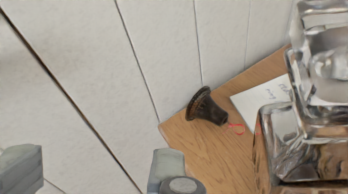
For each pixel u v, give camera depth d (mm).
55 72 308
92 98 363
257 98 431
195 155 398
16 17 251
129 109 419
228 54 468
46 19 266
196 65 439
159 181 94
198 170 384
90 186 498
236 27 432
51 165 404
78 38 296
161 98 445
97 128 407
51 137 368
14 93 298
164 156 110
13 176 103
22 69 285
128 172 542
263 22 463
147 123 469
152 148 533
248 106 425
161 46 370
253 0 413
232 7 398
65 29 282
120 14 308
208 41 417
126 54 346
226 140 404
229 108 435
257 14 440
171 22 352
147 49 359
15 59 275
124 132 449
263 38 495
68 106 350
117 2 295
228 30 426
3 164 103
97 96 365
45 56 289
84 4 276
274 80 445
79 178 463
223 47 448
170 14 343
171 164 105
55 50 291
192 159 395
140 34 337
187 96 483
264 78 459
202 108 407
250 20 440
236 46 466
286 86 435
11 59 273
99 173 487
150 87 412
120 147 471
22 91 301
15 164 105
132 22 320
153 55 372
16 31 271
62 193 465
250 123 407
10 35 258
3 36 255
